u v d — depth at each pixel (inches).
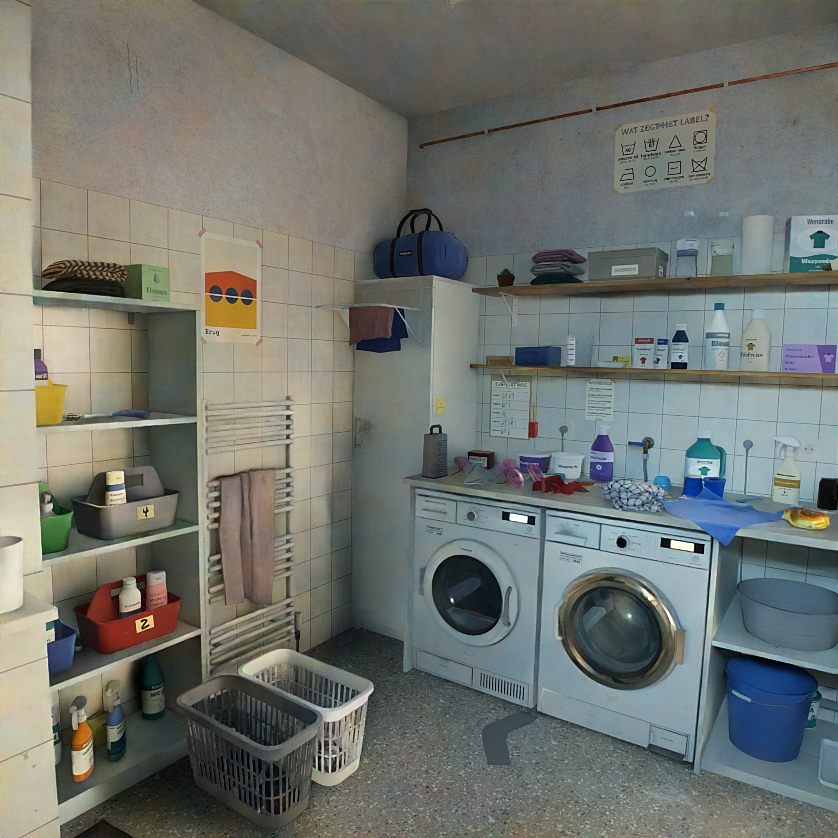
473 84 115.61
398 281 116.24
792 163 93.87
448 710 99.26
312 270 113.27
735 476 101.59
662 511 86.35
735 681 84.90
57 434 78.06
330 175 115.26
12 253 37.20
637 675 87.34
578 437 116.54
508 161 120.84
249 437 99.01
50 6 72.97
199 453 82.69
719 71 98.66
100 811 74.02
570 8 89.17
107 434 83.57
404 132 132.75
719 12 88.36
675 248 104.58
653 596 85.28
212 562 99.42
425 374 114.09
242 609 105.18
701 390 103.76
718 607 84.95
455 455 122.57
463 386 123.25
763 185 96.38
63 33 74.55
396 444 118.88
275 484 104.39
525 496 94.84
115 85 80.61
